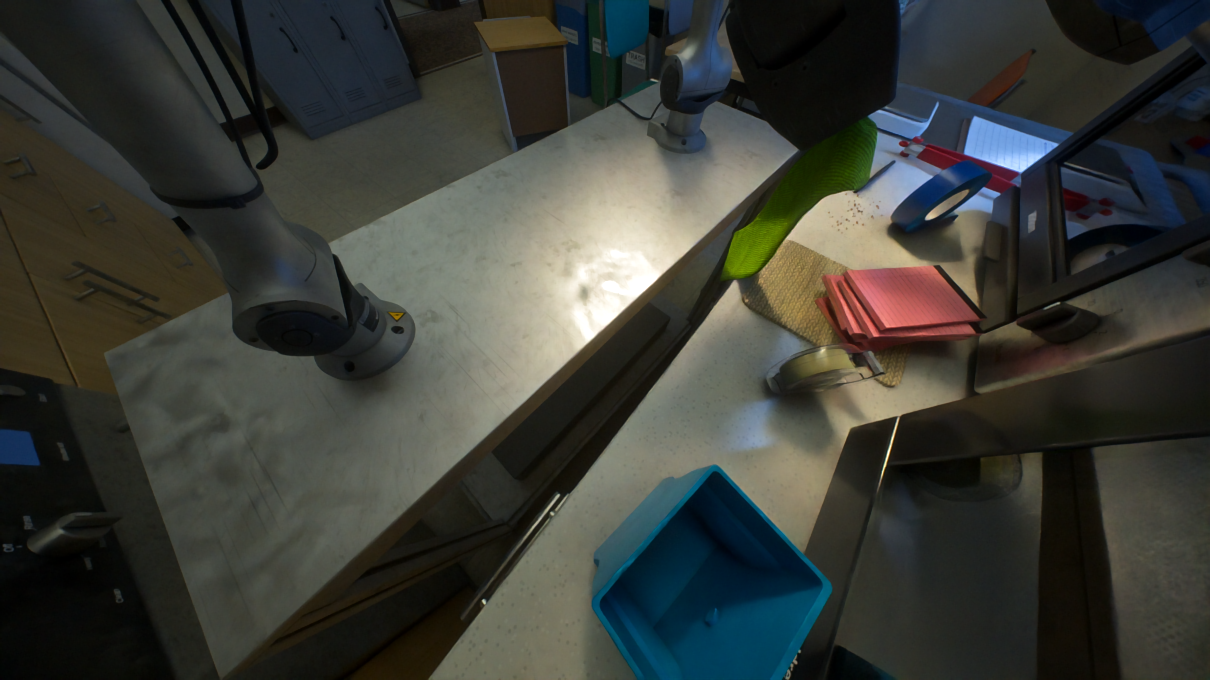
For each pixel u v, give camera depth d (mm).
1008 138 689
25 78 1068
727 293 363
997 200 438
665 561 226
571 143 576
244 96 182
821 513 232
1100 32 212
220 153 171
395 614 544
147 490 402
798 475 263
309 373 325
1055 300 271
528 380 332
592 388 980
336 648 420
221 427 294
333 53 1896
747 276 347
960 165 363
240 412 302
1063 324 239
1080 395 136
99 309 628
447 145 2089
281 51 1737
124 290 742
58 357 477
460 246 429
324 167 1909
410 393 319
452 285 393
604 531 237
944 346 337
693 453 269
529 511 1014
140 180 1360
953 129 714
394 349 330
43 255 632
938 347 336
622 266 422
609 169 538
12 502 297
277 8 1644
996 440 155
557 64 1719
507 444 883
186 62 1725
